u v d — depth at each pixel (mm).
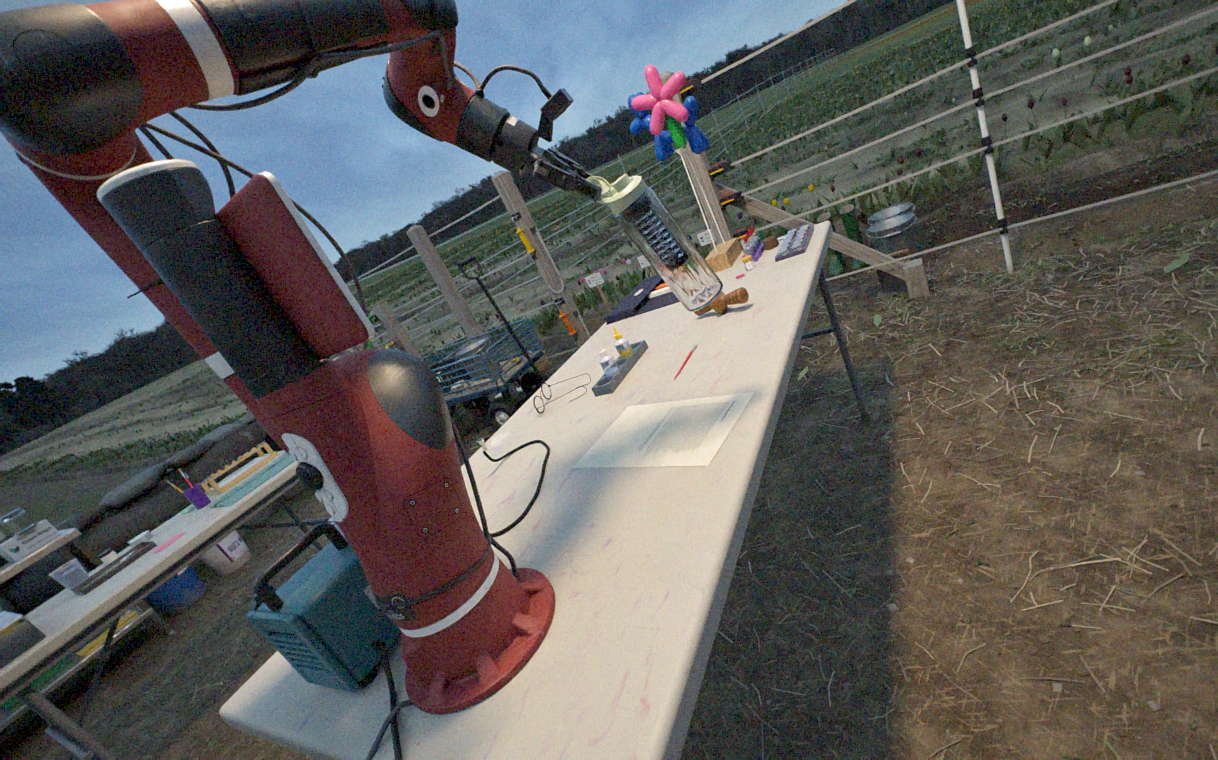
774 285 1430
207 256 479
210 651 2692
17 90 432
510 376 3364
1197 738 861
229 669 2446
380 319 4148
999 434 1631
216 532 1878
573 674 566
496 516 961
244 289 496
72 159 518
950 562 1327
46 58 434
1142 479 1296
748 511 717
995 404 1756
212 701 2268
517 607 653
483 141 789
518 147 792
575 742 494
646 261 4444
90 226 592
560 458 1059
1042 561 1227
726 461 792
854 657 1223
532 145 806
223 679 2390
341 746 624
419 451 573
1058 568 1197
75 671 2763
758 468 780
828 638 1292
